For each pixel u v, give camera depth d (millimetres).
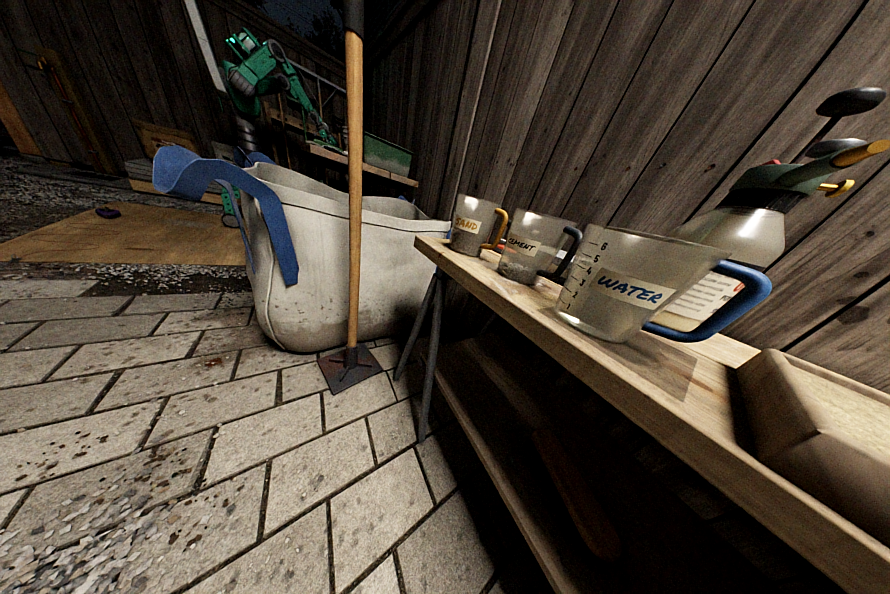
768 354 258
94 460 501
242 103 1539
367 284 785
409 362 953
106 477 483
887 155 329
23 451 492
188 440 559
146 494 474
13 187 1469
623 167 559
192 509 468
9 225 1130
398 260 831
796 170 277
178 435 563
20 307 771
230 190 552
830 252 365
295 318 735
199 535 440
